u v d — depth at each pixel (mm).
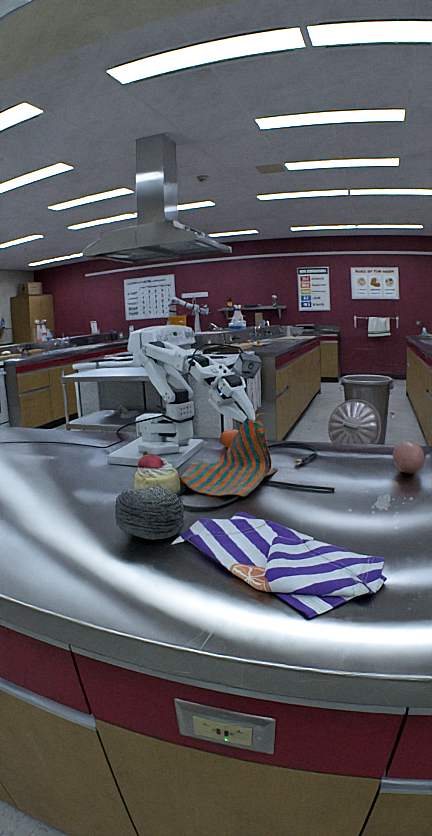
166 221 2964
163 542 599
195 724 429
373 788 385
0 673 552
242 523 626
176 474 763
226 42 1811
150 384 3285
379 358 8180
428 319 7702
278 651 374
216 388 824
